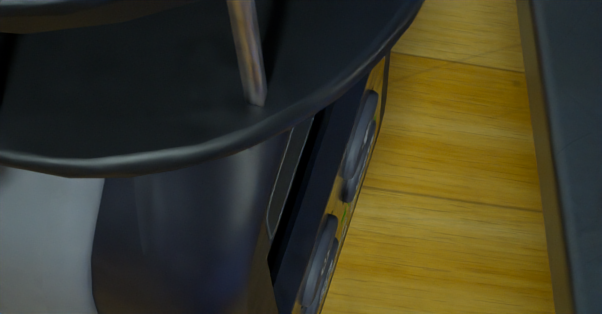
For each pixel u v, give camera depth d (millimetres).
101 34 98
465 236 320
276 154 115
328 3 98
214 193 112
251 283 122
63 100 96
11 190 112
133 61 97
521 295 312
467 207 325
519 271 316
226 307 119
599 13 347
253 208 115
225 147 96
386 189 324
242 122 96
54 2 69
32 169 96
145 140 96
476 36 361
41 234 113
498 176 333
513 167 336
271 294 139
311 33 97
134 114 96
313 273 175
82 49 97
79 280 116
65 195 111
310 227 166
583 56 337
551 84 329
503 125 344
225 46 97
